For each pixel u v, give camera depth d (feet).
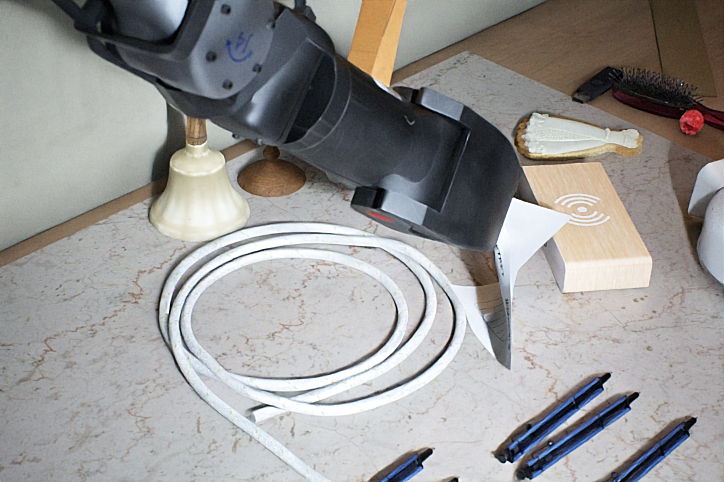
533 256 3.682
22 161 3.604
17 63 3.464
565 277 3.506
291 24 2.504
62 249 3.666
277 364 3.295
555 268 3.587
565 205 3.714
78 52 3.587
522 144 4.120
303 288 3.545
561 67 4.582
